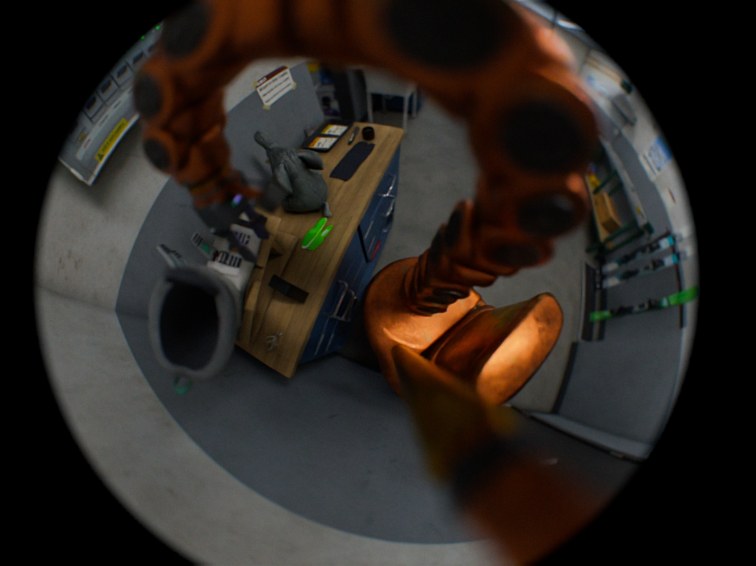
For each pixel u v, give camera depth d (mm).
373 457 312
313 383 628
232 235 236
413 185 1670
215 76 53
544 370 1137
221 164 149
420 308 494
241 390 365
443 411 83
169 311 179
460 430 66
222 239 353
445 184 1649
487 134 68
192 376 167
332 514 133
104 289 187
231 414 264
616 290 941
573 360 1035
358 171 653
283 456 226
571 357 1076
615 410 344
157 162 94
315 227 540
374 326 591
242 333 298
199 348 235
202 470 109
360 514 144
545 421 711
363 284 1392
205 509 55
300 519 108
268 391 430
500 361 263
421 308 482
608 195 976
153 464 58
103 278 181
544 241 125
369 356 1339
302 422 362
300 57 58
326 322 714
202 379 172
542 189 81
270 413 339
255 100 414
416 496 201
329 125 751
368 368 1229
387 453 340
